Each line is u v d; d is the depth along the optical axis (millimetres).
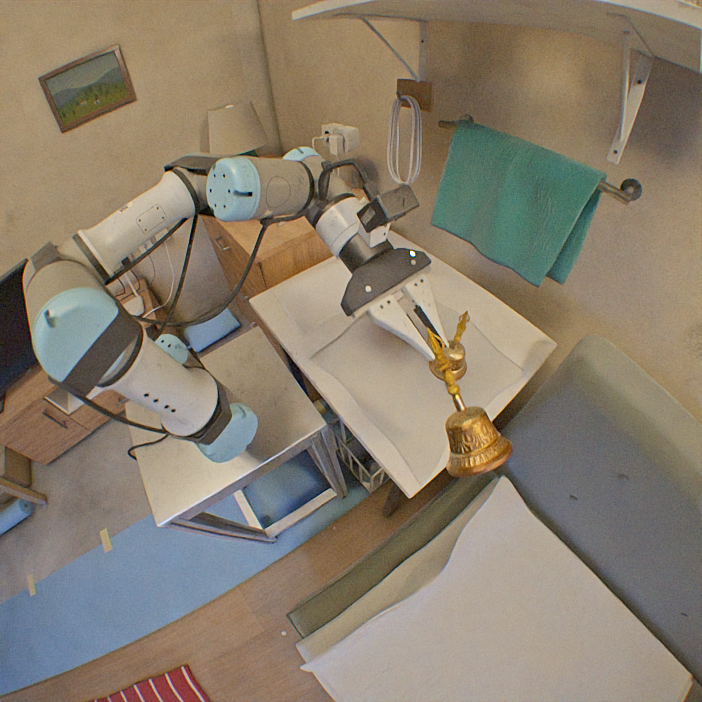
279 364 638
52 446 1146
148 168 1088
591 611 482
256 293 1025
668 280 418
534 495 688
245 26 875
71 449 1281
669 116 265
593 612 479
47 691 494
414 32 534
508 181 432
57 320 153
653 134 307
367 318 694
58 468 1208
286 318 711
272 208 274
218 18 791
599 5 111
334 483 888
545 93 425
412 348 637
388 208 240
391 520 1076
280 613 872
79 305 159
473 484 747
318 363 627
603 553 523
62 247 214
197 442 339
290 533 1068
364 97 811
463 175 511
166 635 784
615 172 410
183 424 319
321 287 768
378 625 523
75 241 220
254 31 912
